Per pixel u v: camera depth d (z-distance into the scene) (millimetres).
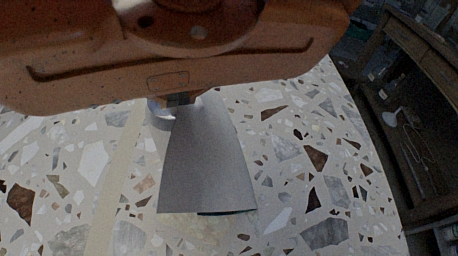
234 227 268
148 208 268
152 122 193
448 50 735
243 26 70
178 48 61
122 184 284
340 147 384
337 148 381
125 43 66
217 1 68
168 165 142
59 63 64
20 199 228
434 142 1196
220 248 246
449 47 810
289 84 493
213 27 66
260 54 103
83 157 300
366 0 2205
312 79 523
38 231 208
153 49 62
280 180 325
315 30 91
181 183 158
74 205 247
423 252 844
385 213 294
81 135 326
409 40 1033
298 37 99
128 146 328
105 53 70
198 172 187
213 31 66
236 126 387
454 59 695
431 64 871
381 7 2165
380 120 1327
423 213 818
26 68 55
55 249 200
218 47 66
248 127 389
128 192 278
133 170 302
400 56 1513
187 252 237
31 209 224
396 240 261
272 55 108
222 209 209
